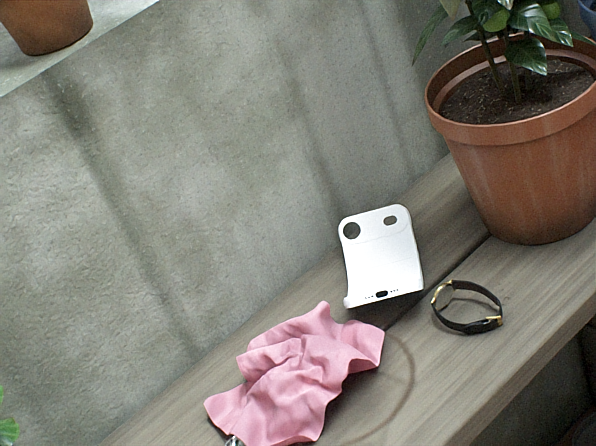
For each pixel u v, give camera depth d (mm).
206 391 1012
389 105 1156
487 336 952
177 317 1036
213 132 1004
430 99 1032
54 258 925
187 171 996
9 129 864
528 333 938
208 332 1069
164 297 1019
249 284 1088
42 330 937
